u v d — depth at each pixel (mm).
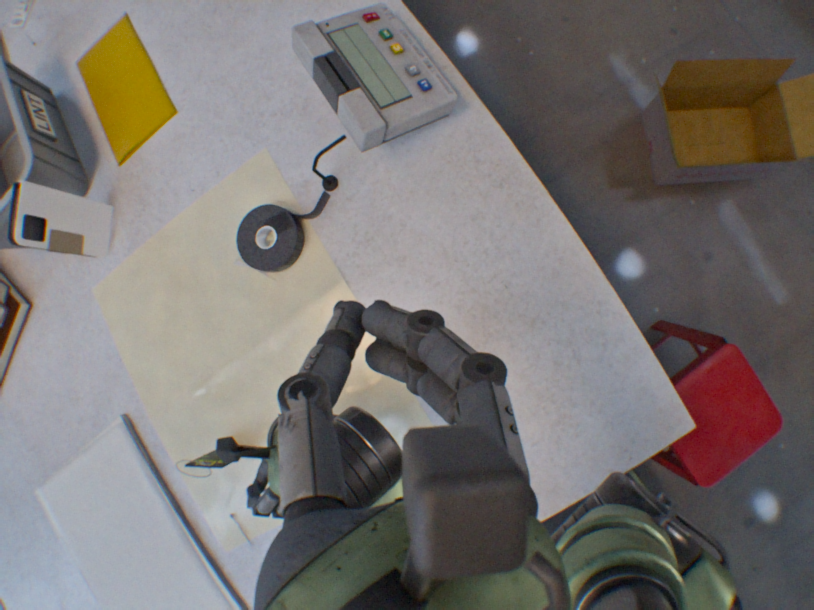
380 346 212
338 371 187
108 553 608
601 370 511
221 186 607
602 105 1381
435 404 193
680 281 1319
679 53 1339
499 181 541
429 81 500
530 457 521
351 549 111
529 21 1433
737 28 1301
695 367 893
